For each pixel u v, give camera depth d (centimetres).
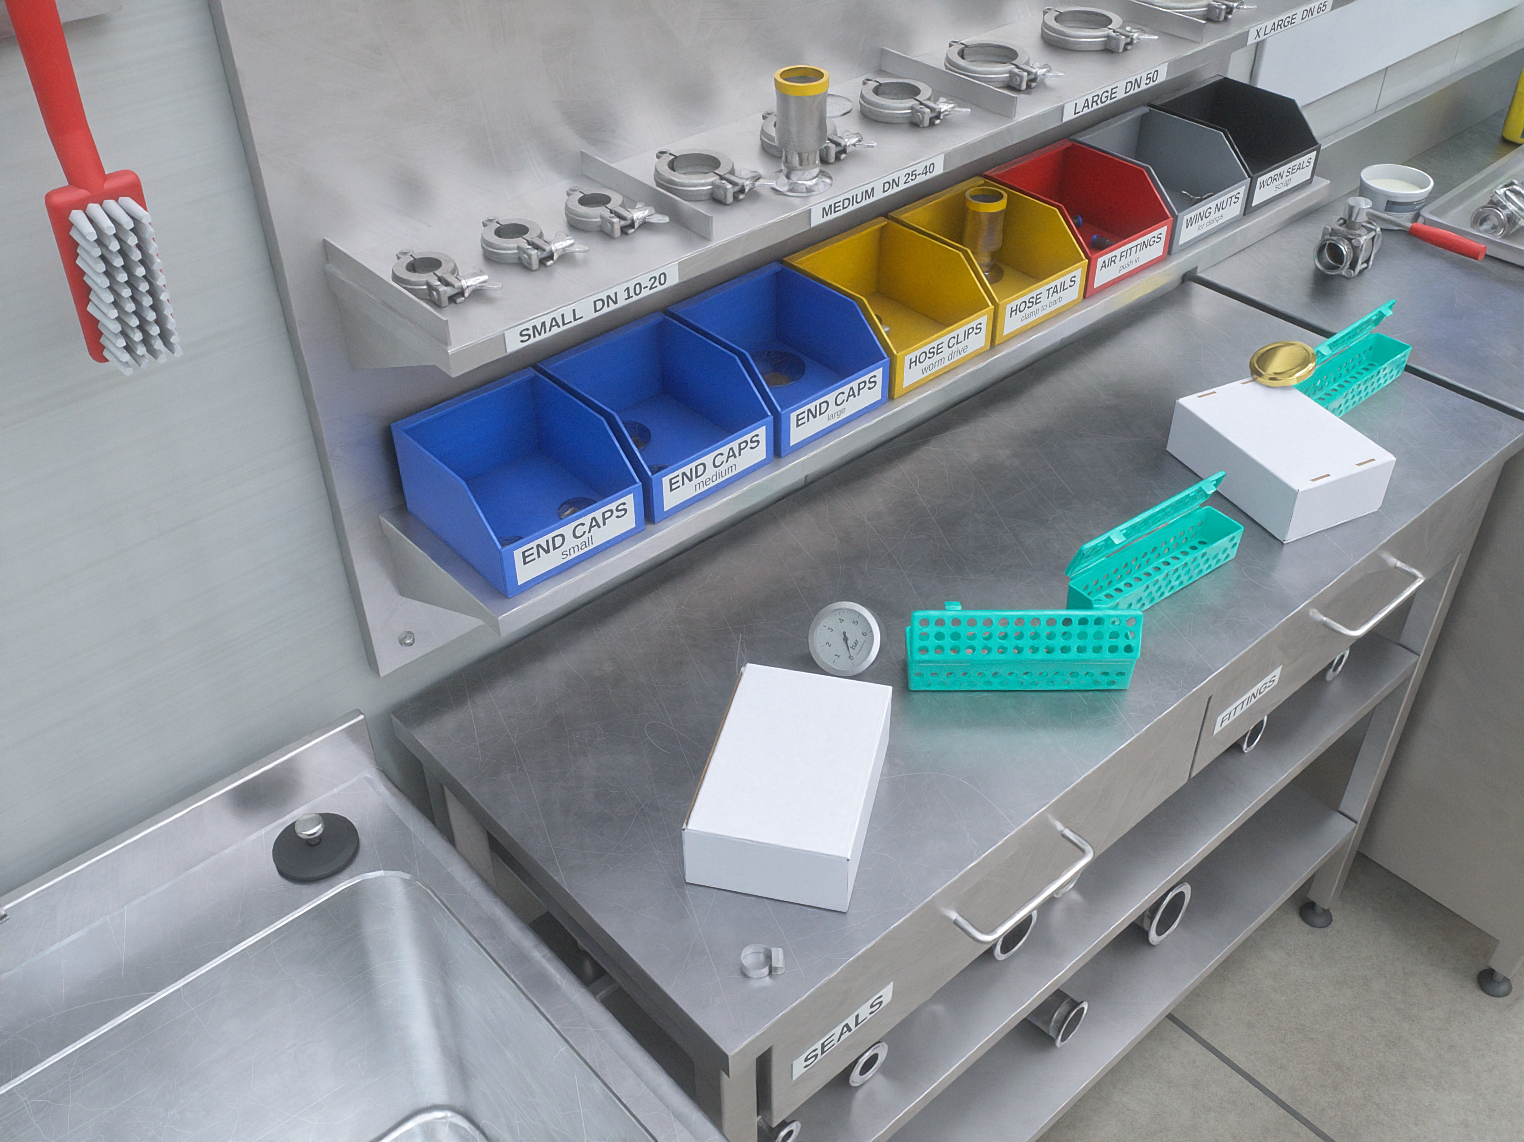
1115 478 158.0
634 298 104.5
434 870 116.9
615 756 126.4
